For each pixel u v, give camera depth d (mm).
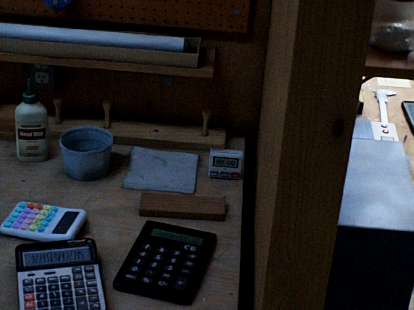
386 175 1523
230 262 1665
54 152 1977
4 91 2090
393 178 1516
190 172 1925
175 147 2023
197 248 1668
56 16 1956
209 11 1930
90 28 1959
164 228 1720
